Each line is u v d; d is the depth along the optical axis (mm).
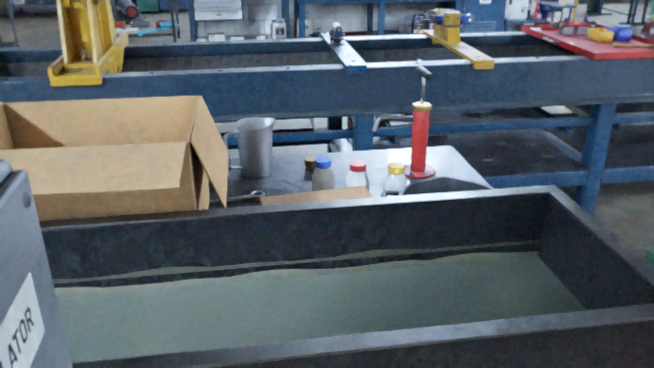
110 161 1060
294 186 1736
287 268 1186
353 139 3261
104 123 1413
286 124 5338
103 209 1165
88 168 1039
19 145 1409
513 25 8715
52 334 307
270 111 3154
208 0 7281
